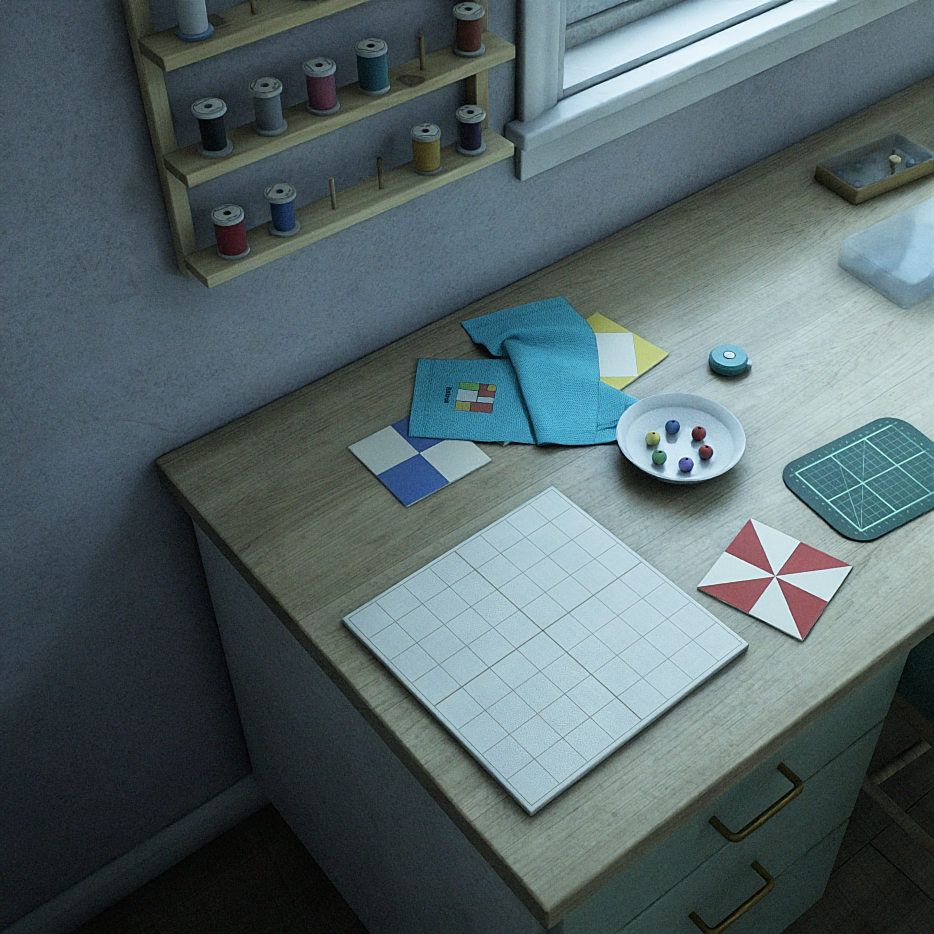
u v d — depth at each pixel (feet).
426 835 4.387
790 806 4.695
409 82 4.324
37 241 4.008
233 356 4.777
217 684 5.824
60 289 4.155
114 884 6.125
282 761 5.648
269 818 6.518
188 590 5.347
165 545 5.113
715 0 5.577
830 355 5.161
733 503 4.606
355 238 4.827
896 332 5.254
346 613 4.284
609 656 4.114
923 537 4.482
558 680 4.053
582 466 4.746
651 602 4.265
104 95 3.875
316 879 6.285
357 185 4.580
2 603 4.752
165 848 6.222
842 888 6.219
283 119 4.144
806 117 6.216
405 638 4.176
